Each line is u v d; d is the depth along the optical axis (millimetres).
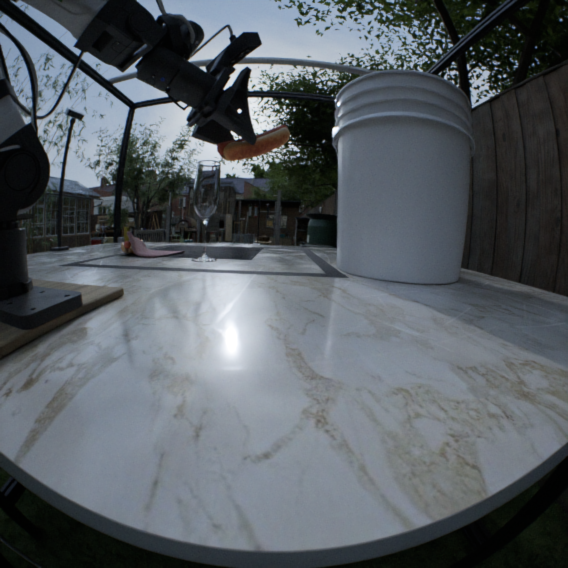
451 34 2039
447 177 344
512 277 927
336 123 451
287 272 419
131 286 249
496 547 209
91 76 519
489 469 51
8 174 78
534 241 798
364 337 169
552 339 145
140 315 168
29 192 105
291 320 196
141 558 249
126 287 242
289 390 104
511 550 254
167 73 210
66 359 85
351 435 77
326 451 69
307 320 198
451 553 338
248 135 317
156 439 61
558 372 97
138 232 4117
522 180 829
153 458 52
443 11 1771
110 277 281
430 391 103
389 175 359
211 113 270
